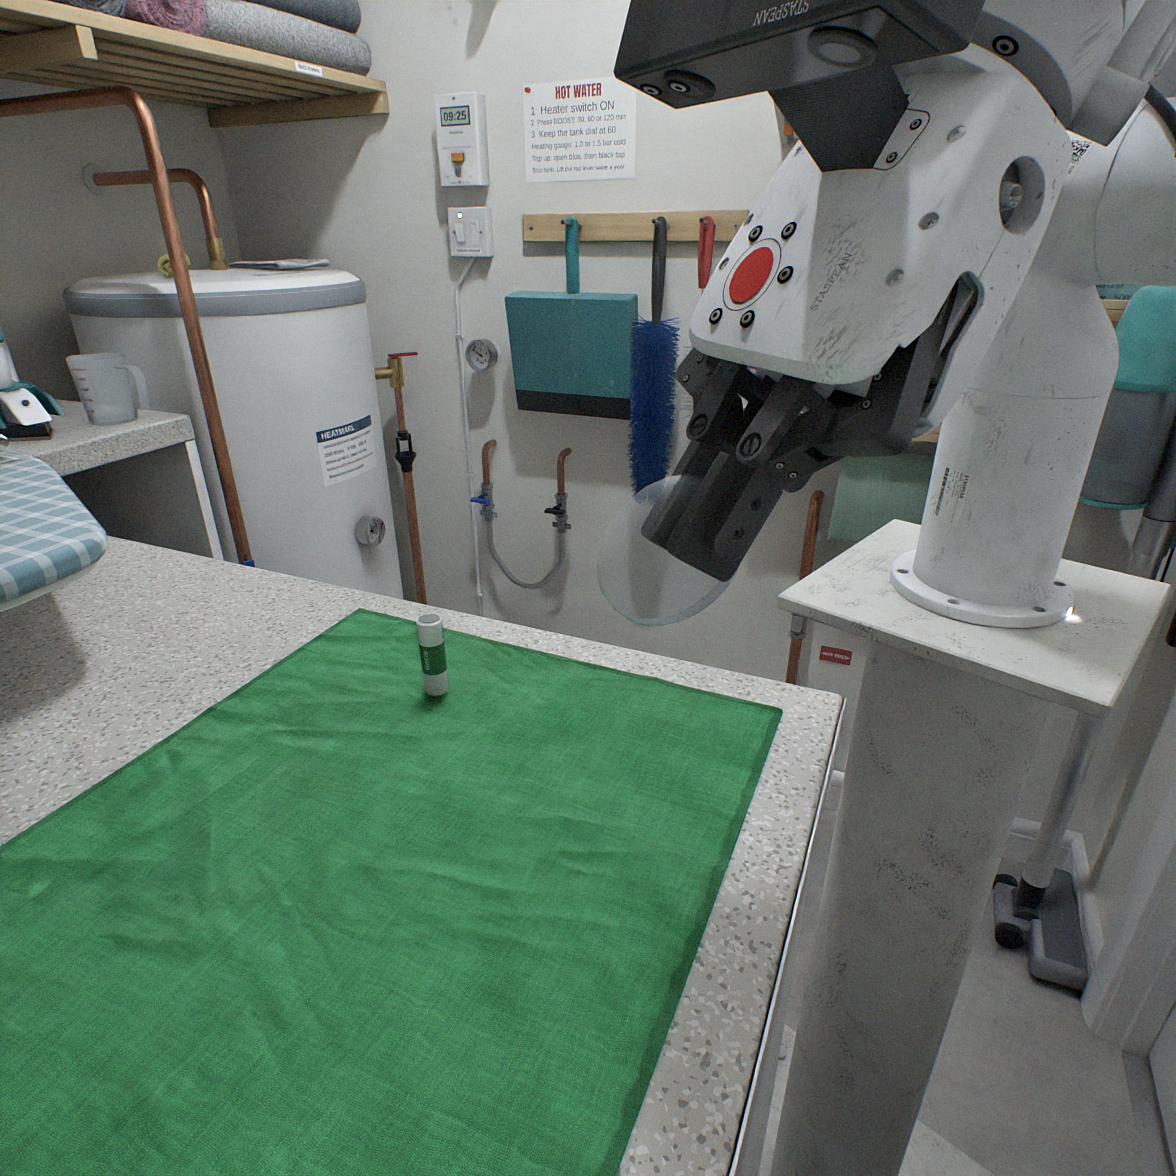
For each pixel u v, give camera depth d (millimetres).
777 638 1538
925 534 556
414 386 1657
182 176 1296
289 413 1280
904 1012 691
